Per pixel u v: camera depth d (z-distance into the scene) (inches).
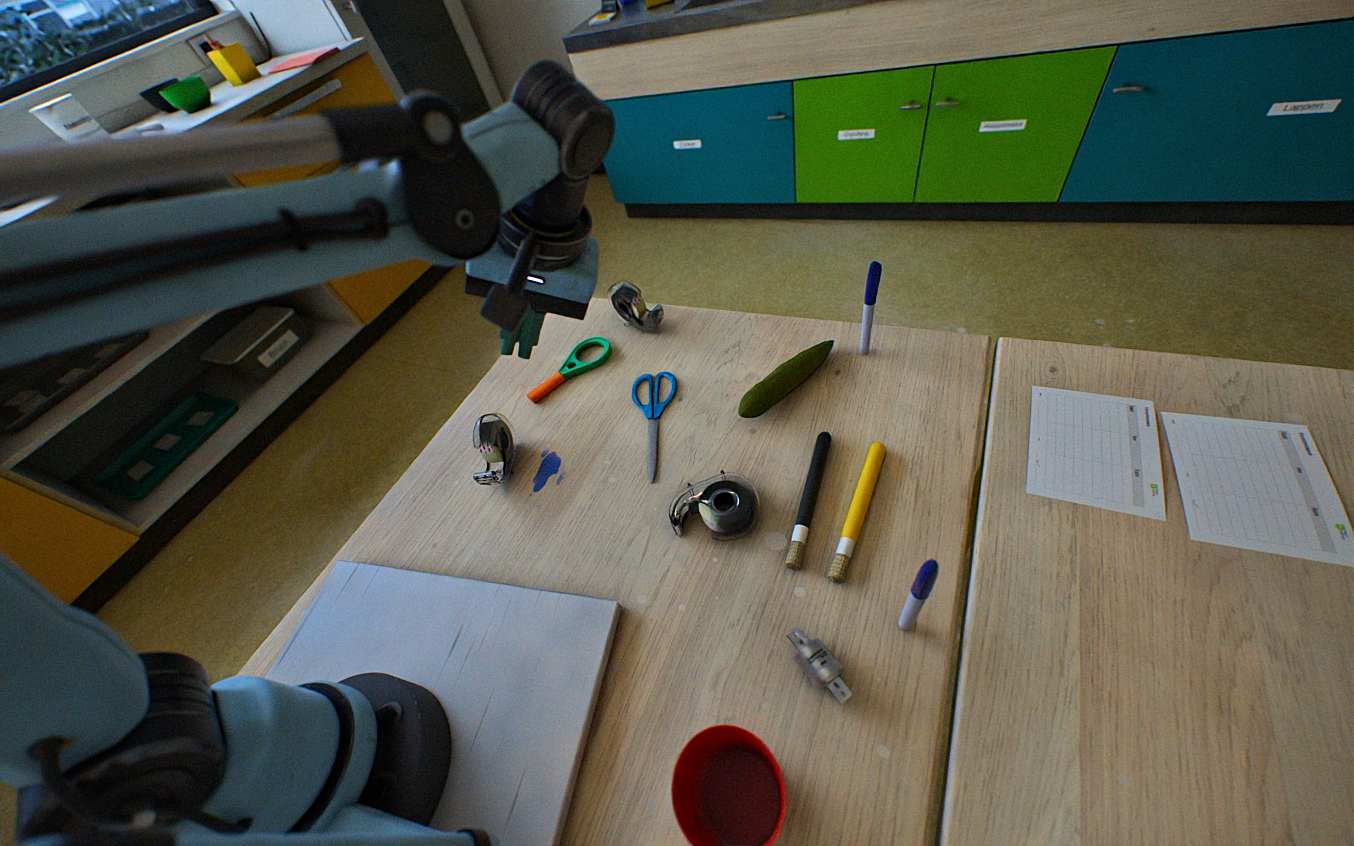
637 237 85.09
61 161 5.77
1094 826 13.26
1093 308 53.27
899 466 21.09
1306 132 46.76
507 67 95.35
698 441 24.45
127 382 74.26
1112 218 60.18
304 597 24.17
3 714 8.54
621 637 19.35
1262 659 14.56
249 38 79.29
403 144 7.98
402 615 21.46
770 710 16.66
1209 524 17.01
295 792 13.13
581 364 29.55
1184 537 16.97
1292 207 52.87
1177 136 50.57
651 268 78.13
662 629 19.17
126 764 10.03
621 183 82.33
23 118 61.92
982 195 61.92
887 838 14.06
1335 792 12.65
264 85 63.24
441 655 19.89
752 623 18.53
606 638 18.76
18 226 6.83
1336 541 15.87
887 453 21.61
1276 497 17.01
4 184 5.56
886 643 17.09
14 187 5.62
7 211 50.38
